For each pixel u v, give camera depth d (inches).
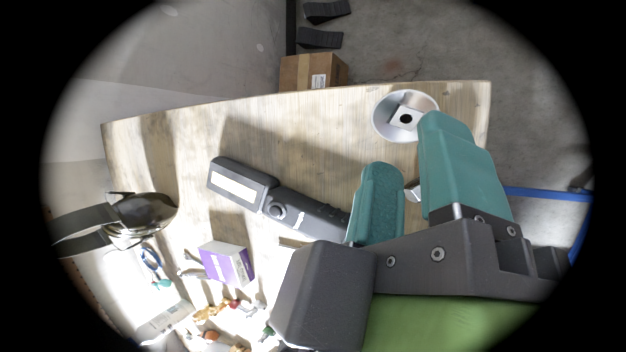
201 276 15.12
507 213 2.60
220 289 14.50
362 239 4.29
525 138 30.65
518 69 28.19
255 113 9.05
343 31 37.65
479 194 2.62
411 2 31.29
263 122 9.01
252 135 9.43
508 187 27.41
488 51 29.23
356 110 7.31
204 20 23.30
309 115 8.07
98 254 17.26
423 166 3.37
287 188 8.98
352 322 2.05
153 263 18.80
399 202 5.21
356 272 2.40
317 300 2.09
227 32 26.91
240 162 9.80
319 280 2.22
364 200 4.98
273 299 12.18
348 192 8.27
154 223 11.57
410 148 6.92
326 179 8.51
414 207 7.38
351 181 8.10
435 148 3.22
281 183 9.47
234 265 10.87
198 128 10.79
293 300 2.16
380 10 33.80
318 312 2.02
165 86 21.42
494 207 2.57
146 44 18.37
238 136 9.78
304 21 39.97
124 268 19.48
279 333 2.05
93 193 16.84
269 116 8.81
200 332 19.87
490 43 28.69
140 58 18.30
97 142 16.65
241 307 13.18
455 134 3.70
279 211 8.16
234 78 29.96
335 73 34.75
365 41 36.70
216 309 13.44
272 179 8.86
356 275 2.37
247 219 11.02
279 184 9.13
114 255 18.60
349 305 2.15
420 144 3.75
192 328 20.53
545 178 30.67
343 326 2.00
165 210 12.32
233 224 11.62
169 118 11.65
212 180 9.79
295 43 41.88
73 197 15.36
